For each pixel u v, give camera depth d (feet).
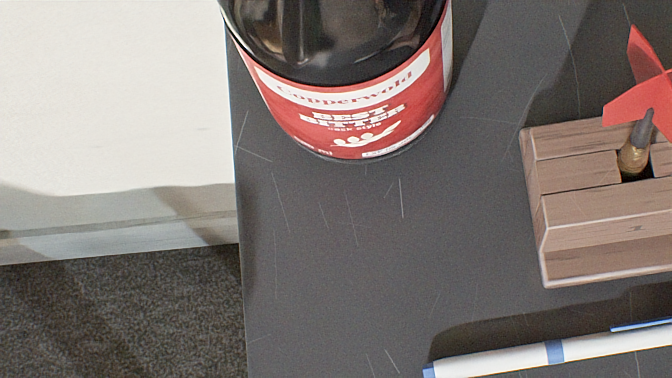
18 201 3.935
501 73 1.825
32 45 2.664
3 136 3.268
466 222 1.792
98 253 4.544
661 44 1.815
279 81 1.472
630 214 1.579
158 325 4.530
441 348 1.764
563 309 1.761
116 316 4.546
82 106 3.085
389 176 1.811
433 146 1.814
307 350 1.777
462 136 1.813
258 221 1.813
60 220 4.228
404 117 1.634
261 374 1.776
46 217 4.171
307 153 1.825
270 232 1.809
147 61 2.816
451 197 1.799
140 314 4.541
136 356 4.516
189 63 2.851
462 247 1.786
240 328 4.507
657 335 1.717
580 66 1.818
